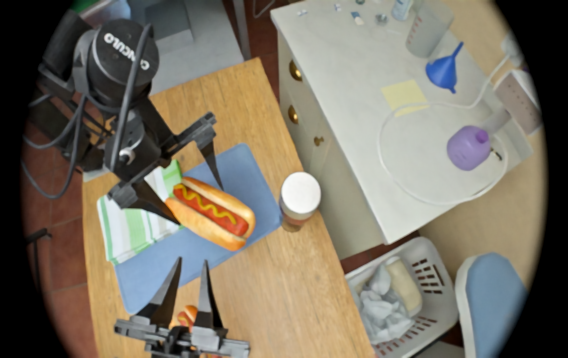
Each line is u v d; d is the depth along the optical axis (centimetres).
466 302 48.4
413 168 61.2
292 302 49.9
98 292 50.2
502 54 58.5
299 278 51.5
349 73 72.0
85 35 19.6
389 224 56.3
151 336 24.2
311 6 83.2
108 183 59.4
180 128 64.7
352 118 66.4
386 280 118.7
